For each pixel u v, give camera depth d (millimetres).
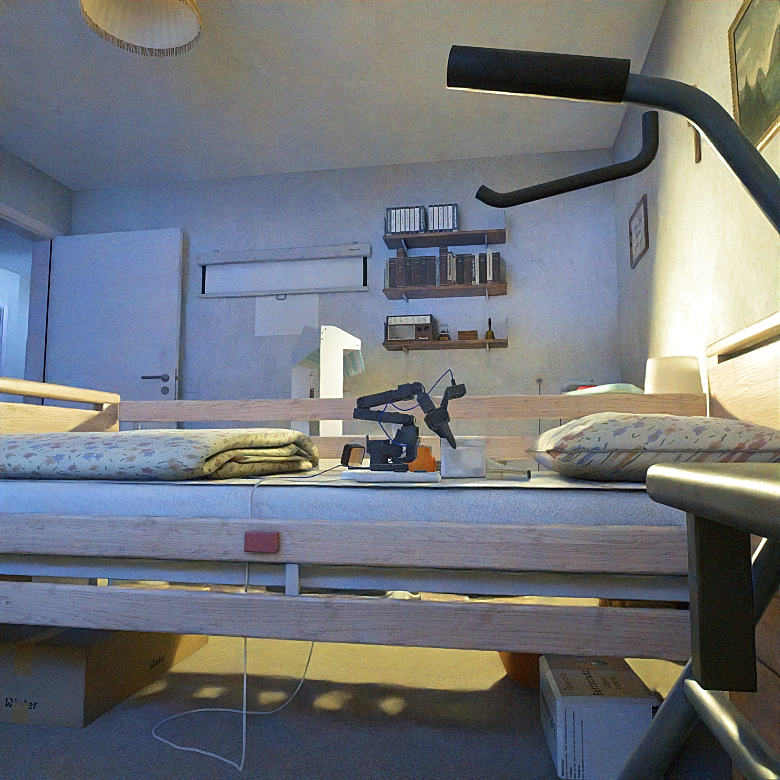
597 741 1114
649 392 2077
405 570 1093
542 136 3607
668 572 974
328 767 1172
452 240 3736
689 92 460
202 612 1097
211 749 1241
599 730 1115
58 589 1149
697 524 360
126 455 1278
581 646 985
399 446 1459
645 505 1060
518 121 3442
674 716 403
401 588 1091
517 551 1015
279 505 1168
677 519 1047
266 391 3970
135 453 1278
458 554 1031
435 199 3896
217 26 2663
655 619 970
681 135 2350
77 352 4002
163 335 3908
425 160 3911
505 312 3756
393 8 2555
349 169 4012
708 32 2029
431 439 2040
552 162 3791
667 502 351
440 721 1373
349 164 3967
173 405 2208
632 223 3189
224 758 1195
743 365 1649
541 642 996
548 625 996
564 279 3714
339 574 1112
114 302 3989
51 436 1433
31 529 1169
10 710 1354
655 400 1932
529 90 490
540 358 3696
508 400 2009
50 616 1146
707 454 1155
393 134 3588
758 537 764
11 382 1760
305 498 1164
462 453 1448
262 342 4005
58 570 1207
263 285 3998
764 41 1594
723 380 1799
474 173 3868
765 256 1637
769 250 1612
